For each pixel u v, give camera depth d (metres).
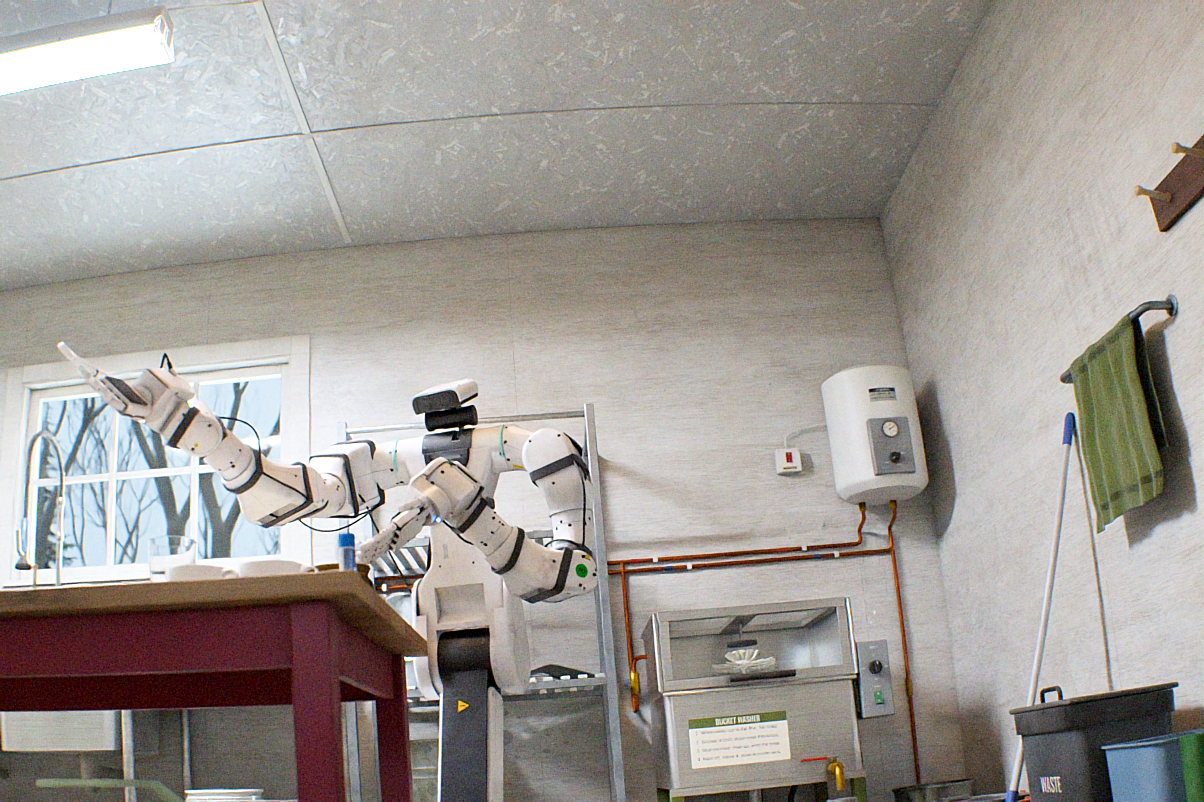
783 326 4.219
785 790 3.778
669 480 4.059
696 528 4.014
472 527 2.140
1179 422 2.256
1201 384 2.146
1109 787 2.124
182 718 3.750
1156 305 2.222
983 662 3.593
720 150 3.795
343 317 4.213
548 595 2.198
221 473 1.983
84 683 2.078
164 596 1.413
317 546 3.985
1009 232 3.099
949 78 3.365
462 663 2.269
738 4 2.980
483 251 4.288
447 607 2.334
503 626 2.259
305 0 2.803
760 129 3.667
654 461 4.076
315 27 2.928
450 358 4.172
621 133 3.651
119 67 2.688
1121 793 2.019
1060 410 2.887
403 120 3.461
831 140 3.751
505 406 4.125
